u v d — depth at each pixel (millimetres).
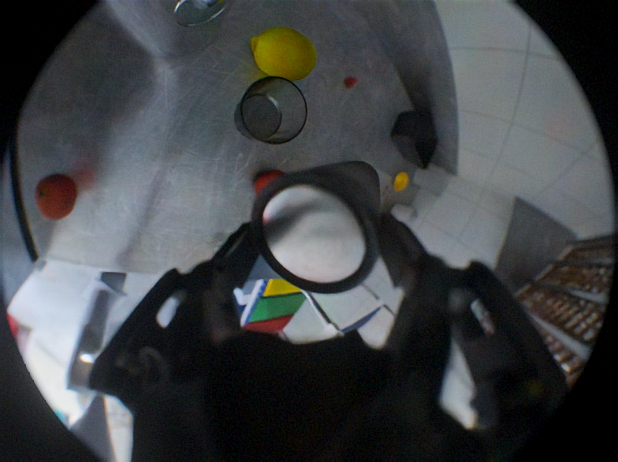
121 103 89
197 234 252
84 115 61
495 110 169
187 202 216
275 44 111
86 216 114
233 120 190
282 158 268
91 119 71
